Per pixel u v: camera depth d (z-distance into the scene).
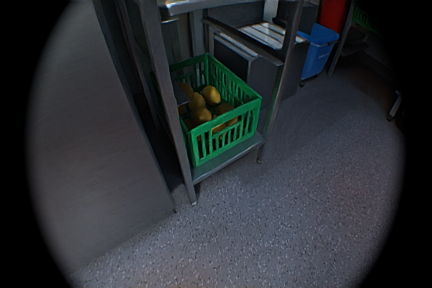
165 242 0.626
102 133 0.270
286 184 0.760
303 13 1.033
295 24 0.410
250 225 0.658
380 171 0.775
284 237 0.626
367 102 1.121
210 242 0.625
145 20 0.243
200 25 0.995
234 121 0.694
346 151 0.861
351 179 0.760
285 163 0.828
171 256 0.596
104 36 0.196
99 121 0.256
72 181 0.287
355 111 1.058
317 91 1.191
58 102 0.205
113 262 0.577
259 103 0.604
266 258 0.585
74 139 0.248
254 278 0.549
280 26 1.109
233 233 0.642
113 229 0.440
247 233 0.641
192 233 0.645
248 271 0.563
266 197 0.726
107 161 0.307
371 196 0.700
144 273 0.560
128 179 0.364
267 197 0.726
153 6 0.237
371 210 0.661
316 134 0.939
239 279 0.549
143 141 0.327
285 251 0.596
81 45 0.186
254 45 0.557
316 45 0.947
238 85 0.677
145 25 0.248
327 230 0.630
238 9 1.024
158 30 0.262
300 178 0.776
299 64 0.987
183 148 0.463
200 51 1.100
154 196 0.452
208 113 0.619
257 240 0.624
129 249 0.608
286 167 0.814
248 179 0.780
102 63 0.212
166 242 0.626
